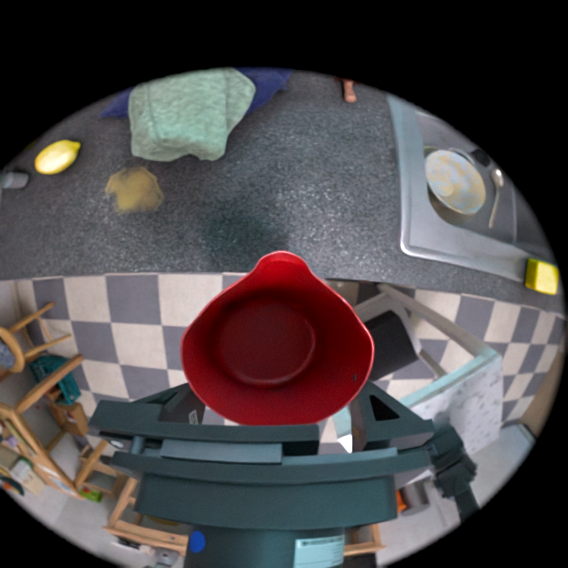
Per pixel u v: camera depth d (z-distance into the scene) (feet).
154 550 3.748
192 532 0.215
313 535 0.186
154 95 0.588
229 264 1.084
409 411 0.346
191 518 0.199
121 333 4.663
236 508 0.209
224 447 0.273
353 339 0.482
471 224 1.317
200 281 4.156
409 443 0.330
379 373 3.430
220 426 0.290
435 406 1.485
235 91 0.629
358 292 4.036
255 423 0.409
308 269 0.401
